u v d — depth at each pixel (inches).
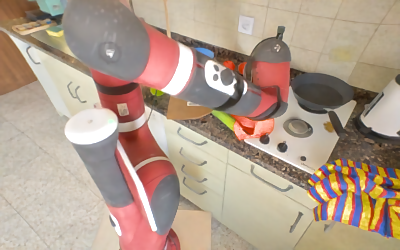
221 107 18.68
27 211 68.93
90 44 12.62
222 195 51.65
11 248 62.47
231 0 49.31
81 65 55.59
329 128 38.71
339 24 40.51
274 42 22.71
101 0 12.86
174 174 24.59
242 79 18.59
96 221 66.05
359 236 33.82
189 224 35.12
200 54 16.41
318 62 45.89
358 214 29.12
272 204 42.07
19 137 89.84
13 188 74.45
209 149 44.26
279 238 47.30
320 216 30.50
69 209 68.81
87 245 61.69
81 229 64.63
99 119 15.66
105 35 12.56
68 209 68.82
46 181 75.76
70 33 12.61
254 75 23.84
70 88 71.08
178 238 33.78
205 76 16.26
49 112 99.73
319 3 40.51
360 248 35.12
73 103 77.60
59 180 75.86
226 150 41.12
